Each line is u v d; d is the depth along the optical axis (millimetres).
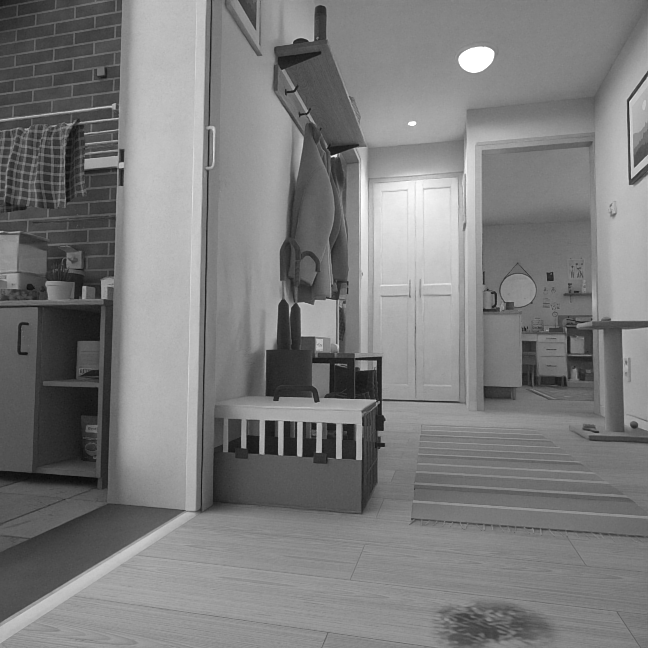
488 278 7777
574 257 7503
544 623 844
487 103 4017
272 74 2168
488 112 4079
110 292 1759
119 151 1545
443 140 4721
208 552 1131
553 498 1557
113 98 2280
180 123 1498
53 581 983
